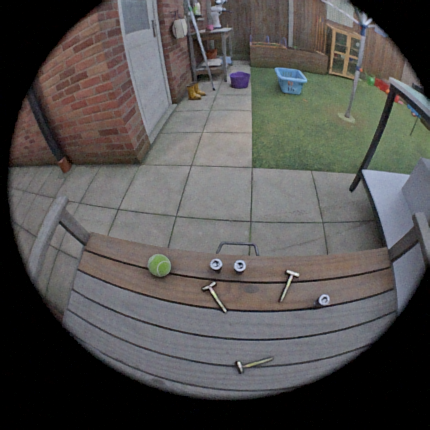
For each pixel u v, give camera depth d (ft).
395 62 9.137
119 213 3.957
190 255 1.798
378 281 1.363
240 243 1.883
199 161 4.958
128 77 3.827
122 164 5.093
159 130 6.077
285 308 1.389
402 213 2.631
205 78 9.600
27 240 3.214
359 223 3.453
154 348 1.135
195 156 5.099
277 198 4.067
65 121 3.980
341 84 9.510
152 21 4.438
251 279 1.611
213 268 1.515
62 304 2.300
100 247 1.827
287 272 1.587
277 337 1.207
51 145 4.225
